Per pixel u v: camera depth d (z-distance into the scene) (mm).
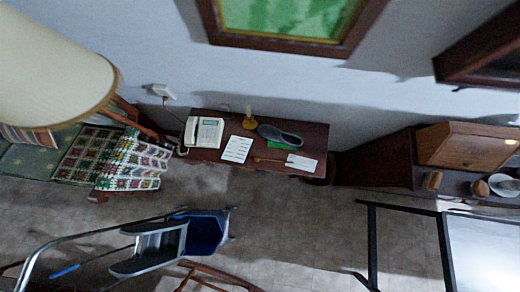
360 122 943
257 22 433
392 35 428
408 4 357
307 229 1471
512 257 745
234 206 1515
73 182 1161
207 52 574
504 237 771
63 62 395
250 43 482
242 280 1327
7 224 1460
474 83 430
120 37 561
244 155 915
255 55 558
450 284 738
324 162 918
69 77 408
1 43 316
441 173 738
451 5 348
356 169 1273
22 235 1433
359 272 1369
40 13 509
